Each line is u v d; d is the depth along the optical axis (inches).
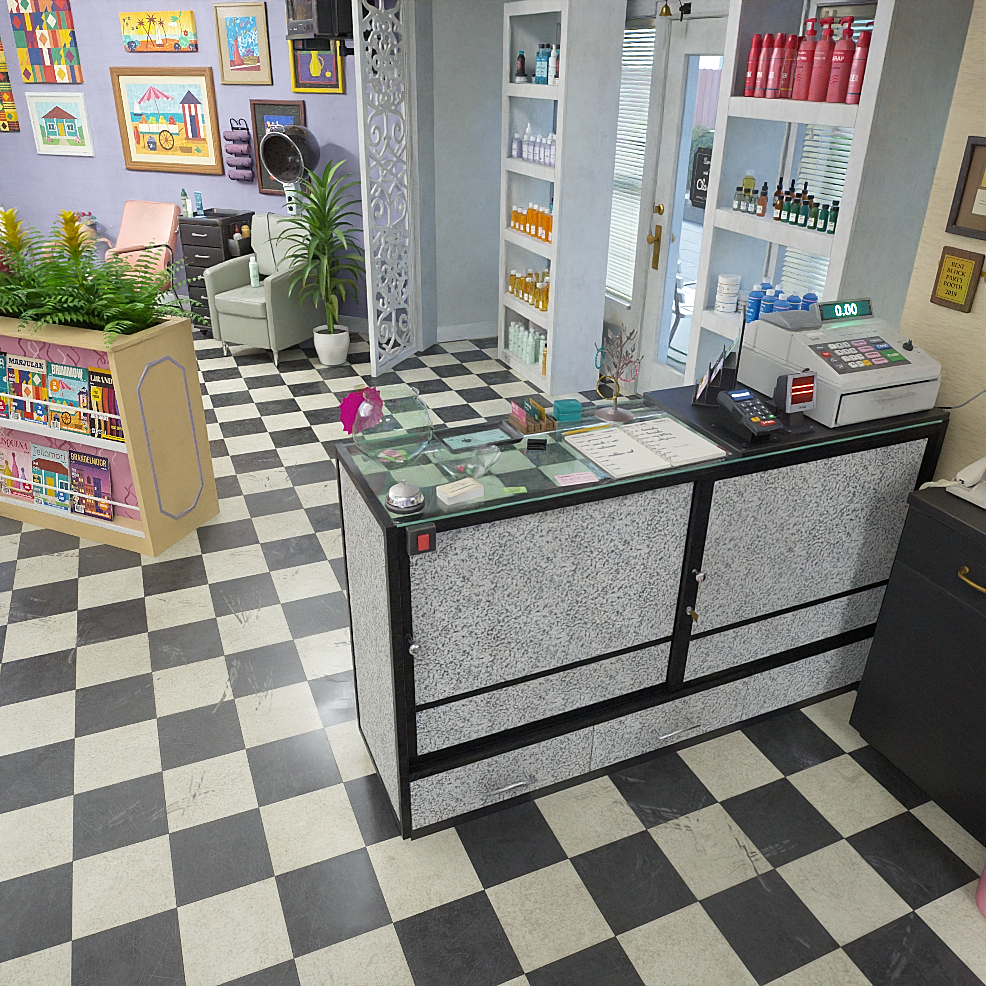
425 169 209.59
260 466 162.30
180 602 121.25
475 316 237.67
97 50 235.90
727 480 78.95
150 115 238.40
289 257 208.92
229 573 128.34
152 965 72.09
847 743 97.69
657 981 71.67
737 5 118.79
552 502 71.12
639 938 75.30
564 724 85.43
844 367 82.04
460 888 79.75
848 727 100.09
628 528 77.59
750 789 91.28
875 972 72.42
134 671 107.34
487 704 80.28
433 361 220.74
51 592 122.88
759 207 124.33
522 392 200.92
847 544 90.82
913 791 91.13
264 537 138.20
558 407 84.75
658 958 73.58
